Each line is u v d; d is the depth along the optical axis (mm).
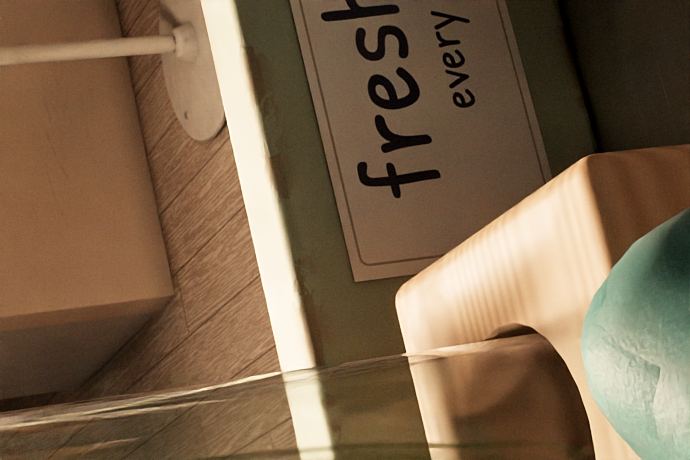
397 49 318
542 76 328
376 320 300
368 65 315
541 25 331
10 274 2851
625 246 218
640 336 125
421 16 322
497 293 243
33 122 2945
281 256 302
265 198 306
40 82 2971
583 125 328
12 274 2853
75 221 2919
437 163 314
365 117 311
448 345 257
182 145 2840
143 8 2942
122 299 2908
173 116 2864
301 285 298
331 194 305
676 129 308
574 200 223
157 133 2942
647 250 129
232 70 313
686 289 124
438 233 309
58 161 2940
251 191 311
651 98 313
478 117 320
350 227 304
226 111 318
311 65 310
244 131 311
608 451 222
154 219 2971
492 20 327
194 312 2872
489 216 314
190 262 2863
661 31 308
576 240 223
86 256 2908
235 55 311
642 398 126
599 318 130
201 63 2677
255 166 308
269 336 2594
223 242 2721
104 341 3167
